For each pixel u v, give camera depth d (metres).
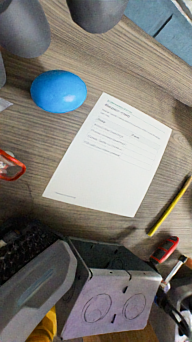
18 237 0.169
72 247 0.178
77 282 0.132
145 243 0.265
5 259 0.169
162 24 0.169
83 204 0.221
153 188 0.267
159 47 0.186
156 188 0.270
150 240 0.269
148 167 0.262
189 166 0.303
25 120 0.192
